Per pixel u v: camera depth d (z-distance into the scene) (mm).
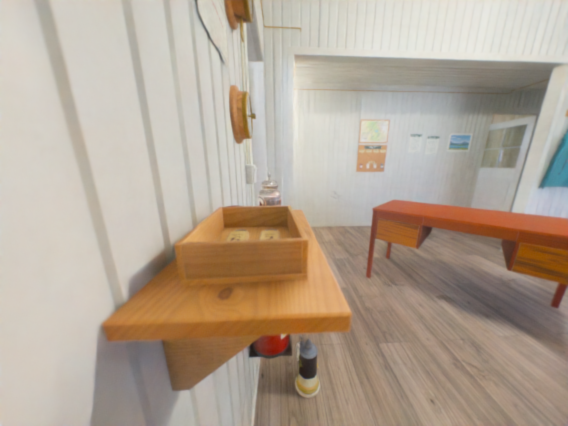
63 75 134
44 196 120
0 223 101
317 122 3299
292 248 204
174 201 267
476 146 3541
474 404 967
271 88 1940
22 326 109
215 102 444
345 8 1809
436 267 2261
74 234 137
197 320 159
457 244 2917
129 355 193
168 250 258
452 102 3333
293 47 1857
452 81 3074
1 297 101
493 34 1931
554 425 890
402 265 2305
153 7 228
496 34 1926
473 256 2535
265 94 1957
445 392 1018
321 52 1880
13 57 107
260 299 182
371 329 1408
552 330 1401
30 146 114
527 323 1463
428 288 1876
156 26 233
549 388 1037
